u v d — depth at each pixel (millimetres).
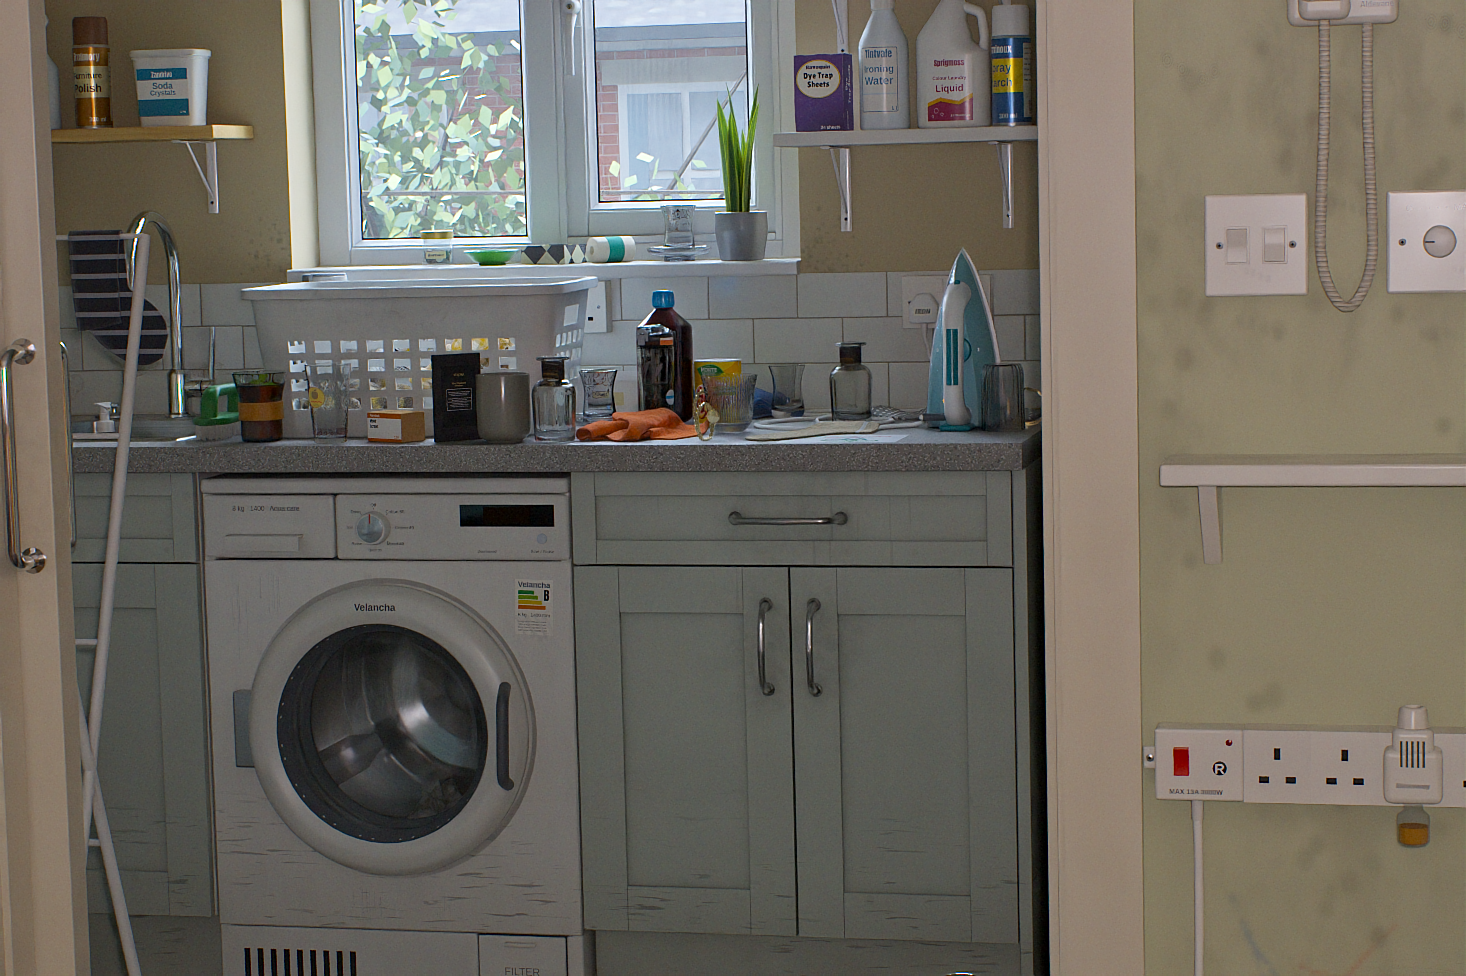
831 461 4355
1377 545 2518
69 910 2886
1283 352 2519
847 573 4408
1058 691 2593
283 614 4634
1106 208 2524
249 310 5189
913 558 4383
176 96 5048
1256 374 2526
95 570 4680
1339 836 2551
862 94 4788
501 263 5114
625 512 4483
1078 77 2518
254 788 4676
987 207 4888
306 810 4613
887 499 4391
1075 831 2586
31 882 2885
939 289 4870
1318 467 2429
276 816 4672
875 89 4769
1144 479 2557
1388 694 2529
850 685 4433
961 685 4395
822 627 4425
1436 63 2467
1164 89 2519
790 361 4982
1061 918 2613
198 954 4780
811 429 4554
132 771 4710
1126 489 2545
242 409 4610
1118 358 2535
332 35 5246
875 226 4933
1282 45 2493
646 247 5159
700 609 4465
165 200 5210
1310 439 2522
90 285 3432
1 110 2815
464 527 4546
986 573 4361
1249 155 2509
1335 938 2561
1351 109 2486
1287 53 2493
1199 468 2451
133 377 3384
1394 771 2471
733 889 4499
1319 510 2526
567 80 5176
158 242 5221
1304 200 2494
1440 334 2489
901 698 4418
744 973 4577
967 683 4385
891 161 4916
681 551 4462
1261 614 2546
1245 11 2497
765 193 5118
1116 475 2546
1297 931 2568
